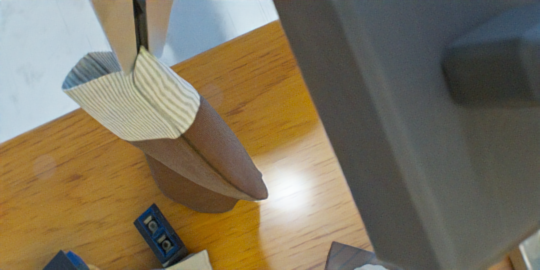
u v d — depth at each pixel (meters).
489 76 0.096
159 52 0.340
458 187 0.107
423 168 0.105
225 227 0.535
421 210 0.106
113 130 0.381
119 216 0.537
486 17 0.107
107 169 0.544
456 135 0.106
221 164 0.368
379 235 0.122
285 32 0.122
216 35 0.712
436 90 0.105
